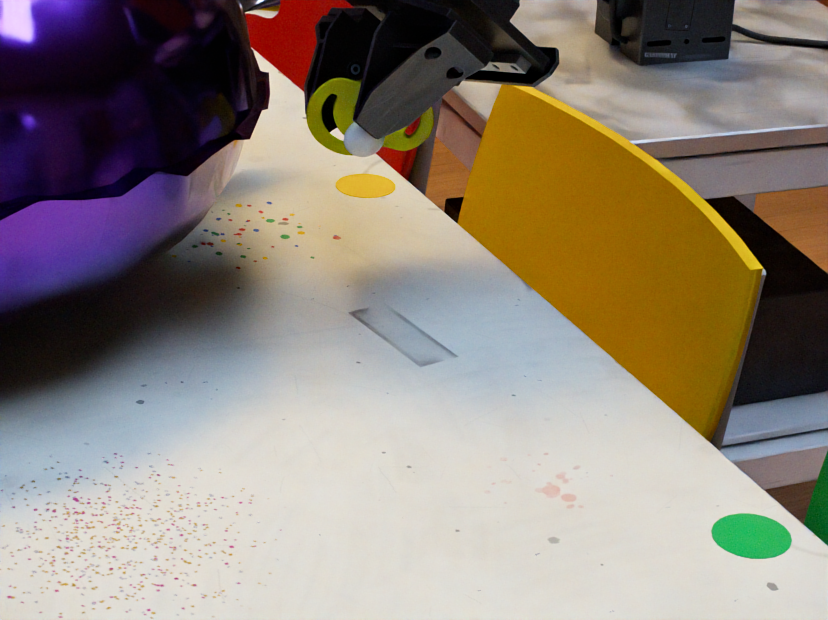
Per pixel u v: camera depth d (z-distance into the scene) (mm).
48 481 742
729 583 702
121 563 695
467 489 753
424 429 793
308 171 1030
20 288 751
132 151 752
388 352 851
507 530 728
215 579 690
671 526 735
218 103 799
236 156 841
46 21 731
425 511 737
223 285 903
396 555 709
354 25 863
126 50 750
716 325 994
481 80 868
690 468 774
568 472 767
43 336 849
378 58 821
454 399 816
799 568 712
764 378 1593
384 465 766
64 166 730
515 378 835
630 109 1424
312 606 678
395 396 816
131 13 759
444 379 832
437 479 758
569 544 721
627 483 762
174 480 748
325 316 879
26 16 727
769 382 1597
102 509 726
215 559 701
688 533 731
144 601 675
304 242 950
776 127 1407
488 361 848
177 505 732
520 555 713
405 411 805
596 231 1123
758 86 1486
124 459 760
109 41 746
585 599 689
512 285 918
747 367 1581
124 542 707
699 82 1486
